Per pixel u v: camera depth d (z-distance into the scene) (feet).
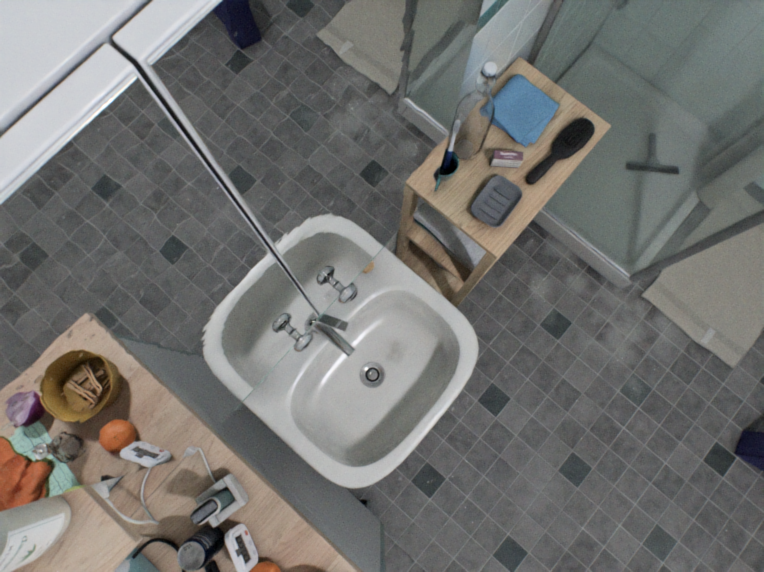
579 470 6.524
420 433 3.885
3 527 1.707
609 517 6.421
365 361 4.438
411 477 6.486
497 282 6.984
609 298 6.958
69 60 0.665
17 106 0.652
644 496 6.472
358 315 4.206
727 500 6.474
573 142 4.180
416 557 6.307
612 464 6.543
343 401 4.367
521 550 6.335
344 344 3.718
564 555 6.329
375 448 4.204
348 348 3.719
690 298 6.952
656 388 6.732
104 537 2.015
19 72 0.657
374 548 4.645
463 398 6.681
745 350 6.811
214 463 3.671
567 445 6.584
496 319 6.886
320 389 4.369
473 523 6.389
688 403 6.700
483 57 3.696
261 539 3.577
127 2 0.679
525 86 4.268
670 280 6.994
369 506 6.142
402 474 6.496
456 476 6.494
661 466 6.544
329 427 4.287
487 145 4.245
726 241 7.112
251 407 3.909
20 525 1.744
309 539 3.581
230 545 3.339
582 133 4.196
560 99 4.333
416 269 6.471
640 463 6.548
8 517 1.722
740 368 6.795
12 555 1.725
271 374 3.958
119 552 2.005
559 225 6.779
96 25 0.671
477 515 6.407
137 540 2.033
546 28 4.367
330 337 3.719
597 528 6.394
